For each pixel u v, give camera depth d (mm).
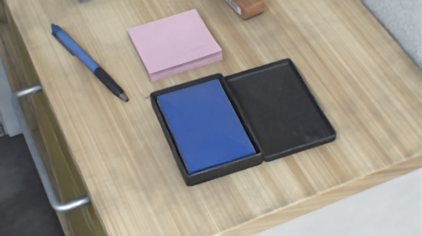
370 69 839
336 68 843
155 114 815
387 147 773
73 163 922
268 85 828
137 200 748
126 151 786
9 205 1913
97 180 765
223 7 913
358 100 813
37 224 1874
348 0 909
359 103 810
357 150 772
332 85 828
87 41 889
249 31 885
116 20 908
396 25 862
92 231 1001
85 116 818
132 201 748
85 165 778
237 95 822
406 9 832
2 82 1922
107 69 859
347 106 808
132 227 729
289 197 741
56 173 1318
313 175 756
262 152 765
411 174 794
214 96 807
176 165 772
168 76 847
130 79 848
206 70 851
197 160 756
